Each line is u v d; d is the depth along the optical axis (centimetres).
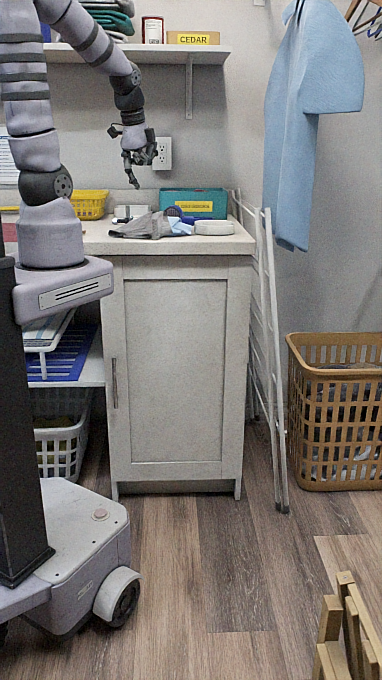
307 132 144.1
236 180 197.3
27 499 113.3
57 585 116.0
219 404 166.2
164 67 182.1
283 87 173.3
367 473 183.5
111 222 176.1
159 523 170.2
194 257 147.8
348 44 132.5
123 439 168.3
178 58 169.6
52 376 164.8
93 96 184.4
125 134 126.0
